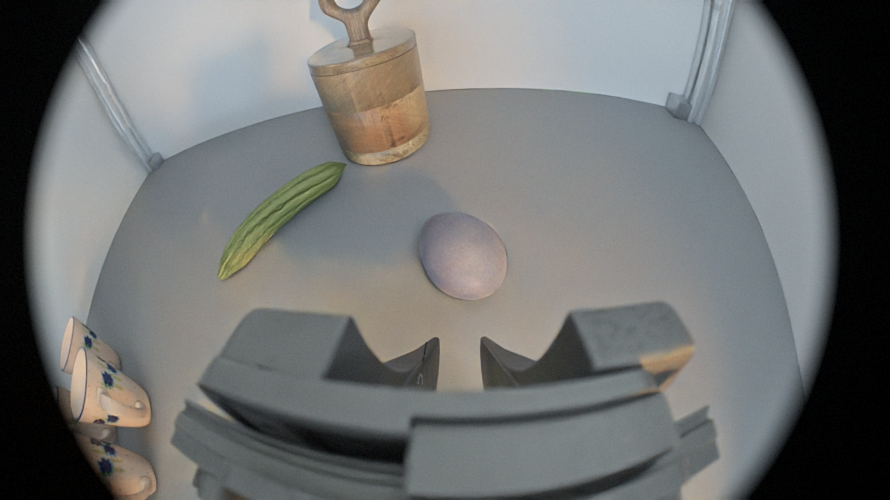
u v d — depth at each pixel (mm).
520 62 358
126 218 410
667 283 197
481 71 379
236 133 460
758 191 195
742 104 187
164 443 144
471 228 185
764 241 183
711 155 280
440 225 195
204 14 239
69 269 210
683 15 192
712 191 243
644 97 356
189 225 325
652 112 344
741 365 126
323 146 365
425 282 233
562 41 315
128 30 171
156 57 267
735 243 197
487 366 109
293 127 416
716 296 175
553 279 219
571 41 311
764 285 155
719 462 81
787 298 125
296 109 443
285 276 253
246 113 440
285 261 263
